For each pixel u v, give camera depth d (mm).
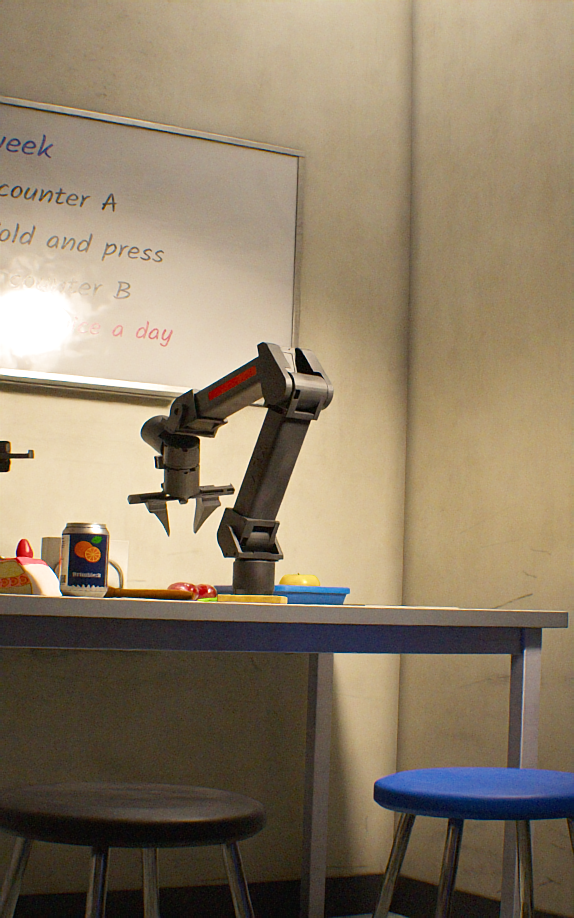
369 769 3010
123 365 2829
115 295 2837
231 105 3026
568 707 2604
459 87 3099
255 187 3018
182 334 2898
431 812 1926
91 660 2742
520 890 2165
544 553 2712
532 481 2765
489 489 2876
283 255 3032
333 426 3059
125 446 2826
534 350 2799
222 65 3026
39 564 2168
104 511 2790
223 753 2852
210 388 2280
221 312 2946
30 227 2765
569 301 2723
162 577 2833
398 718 3054
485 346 2935
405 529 3110
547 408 2749
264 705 2908
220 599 2136
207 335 2925
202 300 2928
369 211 3165
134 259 2865
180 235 2920
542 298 2793
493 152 2972
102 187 2848
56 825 1606
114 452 2813
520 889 2164
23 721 2662
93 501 2781
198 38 3005
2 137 2755
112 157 2865
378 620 2185
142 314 2861
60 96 2837
